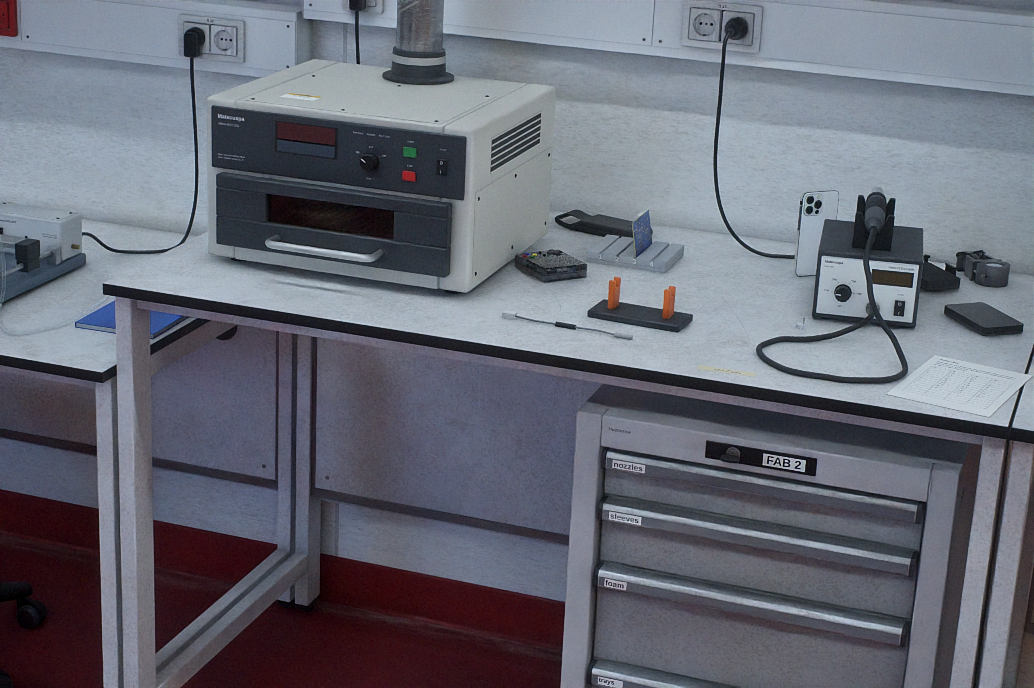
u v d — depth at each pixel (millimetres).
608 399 2888
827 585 2806
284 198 3202
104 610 3220
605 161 3489
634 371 2732
